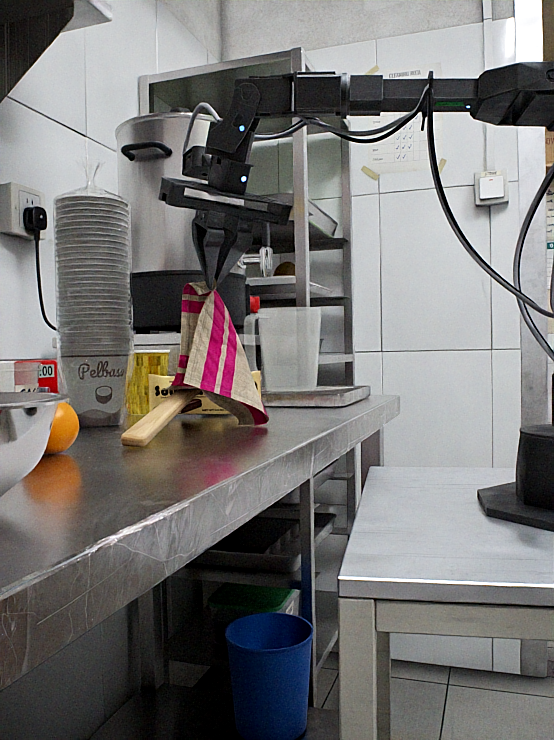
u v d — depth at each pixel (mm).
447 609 466
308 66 1405
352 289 1814
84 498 399
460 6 1741
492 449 1758
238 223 719
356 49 1829
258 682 1170
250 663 1171
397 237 1814
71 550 292
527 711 1571
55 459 554
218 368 740
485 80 631
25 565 271
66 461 542
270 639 1324
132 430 620
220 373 740
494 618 460
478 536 574
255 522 1809
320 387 1242
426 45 1767
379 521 633
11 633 245
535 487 639
